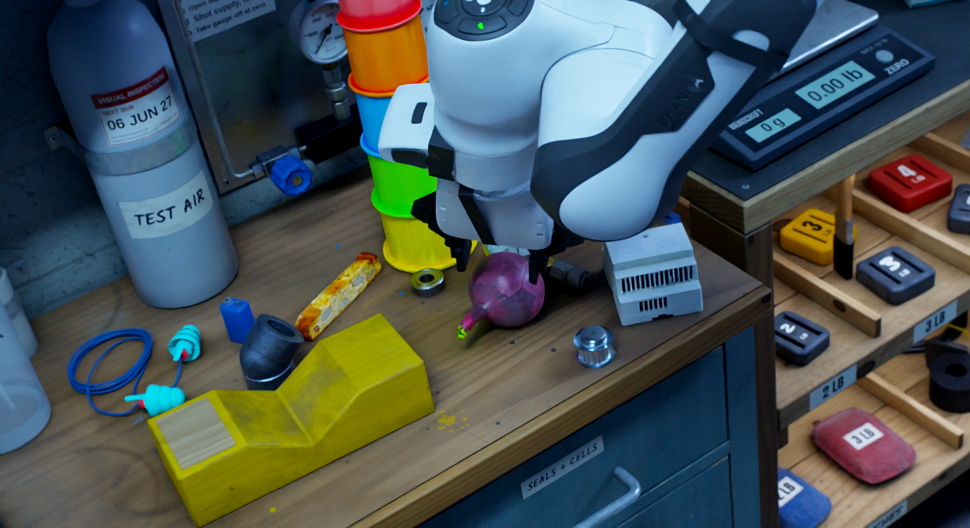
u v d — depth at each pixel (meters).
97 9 1.186
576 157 0.848
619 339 1.213
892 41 1.447
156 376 1.269
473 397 1.178
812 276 1.620
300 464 1.117
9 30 1.237
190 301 1.348
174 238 1.302
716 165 1.352
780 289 1.655
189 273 1.330
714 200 1.332
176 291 1.338
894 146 1.389
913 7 1.560
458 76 0.897
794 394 1.500
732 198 1.306
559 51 0.901
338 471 1.126
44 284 1.373
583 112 0.868
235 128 1.413
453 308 1.287
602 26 0.897
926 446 1.815
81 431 1.219
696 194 1.356
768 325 1.401
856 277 1.643
